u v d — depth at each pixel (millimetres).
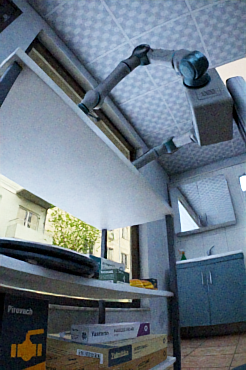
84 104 923
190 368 956
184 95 2227
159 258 2293
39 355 425
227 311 1758
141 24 1586
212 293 1914
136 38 1698
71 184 956
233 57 1781
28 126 655
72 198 1067
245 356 992
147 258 2044
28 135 690
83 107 919
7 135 685
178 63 809
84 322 1100
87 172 877
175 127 2646
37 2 1372
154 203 1108
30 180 927
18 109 593
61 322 967
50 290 739
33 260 394
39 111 605
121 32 1654
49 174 889
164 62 868
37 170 863
